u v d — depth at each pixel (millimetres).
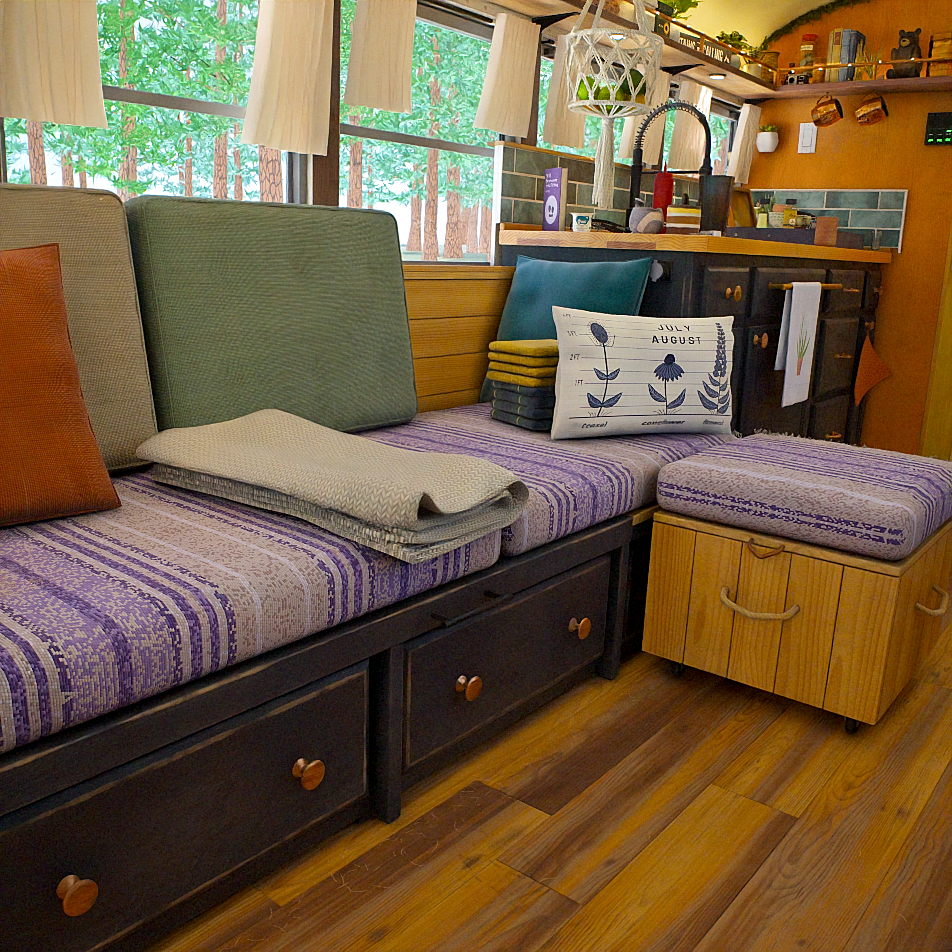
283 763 1211
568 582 1710
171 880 1095
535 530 1557
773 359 2761
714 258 2348
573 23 2585
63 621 972
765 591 1704
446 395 2410
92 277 1473
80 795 978
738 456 1830
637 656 2015
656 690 1859
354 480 1254
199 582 1094
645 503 1870
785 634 1693
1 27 1437
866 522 1559
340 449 1546
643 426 2007
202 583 1092
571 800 1472
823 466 1771
